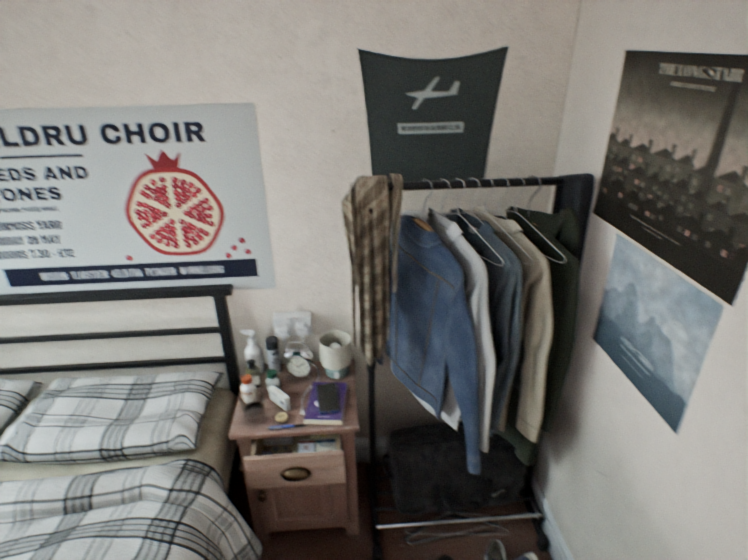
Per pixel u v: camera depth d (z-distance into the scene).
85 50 1.410
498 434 1.842
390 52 1.470
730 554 0.962
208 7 1.383
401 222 1.525
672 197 1.079
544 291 1.330
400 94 1.524
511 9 1.440
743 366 0.910
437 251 1.377
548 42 1.488
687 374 1.058
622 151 1.262
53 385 1.776
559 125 1.606
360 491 2.088
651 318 1.174
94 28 1.386
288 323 1.834
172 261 1.725
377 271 1.412
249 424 1.627
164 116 1.505
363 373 2.017
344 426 1.612
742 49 0.880
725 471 0.965
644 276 1.194
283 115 1.530
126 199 1.613
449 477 1.736
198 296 1.724
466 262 1.348
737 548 0.944
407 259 1.557
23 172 1.551
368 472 2.124
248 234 1.700
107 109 1.484
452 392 1.608
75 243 1.669
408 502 1.772
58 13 1.363
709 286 0.982
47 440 1.512
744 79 0.876
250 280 1.782
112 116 1.494
